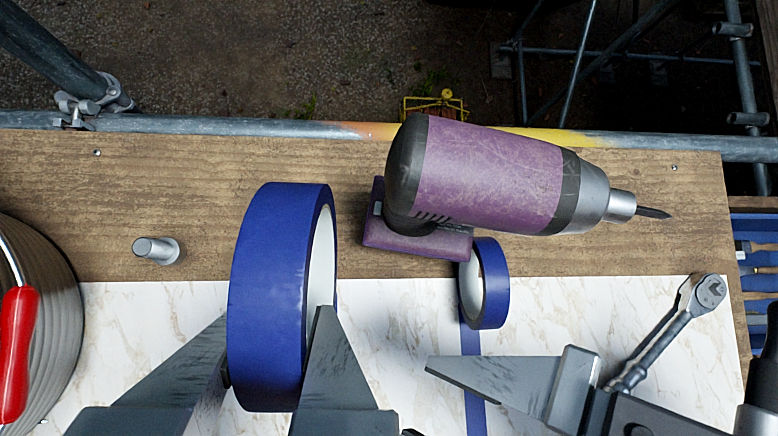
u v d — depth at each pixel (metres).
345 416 0.104
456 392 0.433
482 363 0.150
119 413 0.101
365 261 0.446
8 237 0.325
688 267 0.494
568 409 0.128
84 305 0.403
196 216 0.432
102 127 0.554
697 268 0.495
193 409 0.106
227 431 0.400
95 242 0.415
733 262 0.503
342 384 0.117
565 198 0.213
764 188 1.581
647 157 0.513
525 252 0.471
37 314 0.285
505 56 4.131
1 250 0.278
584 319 0.465
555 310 0.463
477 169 0.206
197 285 0.419
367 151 0.468
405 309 0.442
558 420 0.128
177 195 0.433
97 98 0.560
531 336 0.454
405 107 3.724
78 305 0.387
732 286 0.497
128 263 0.416
